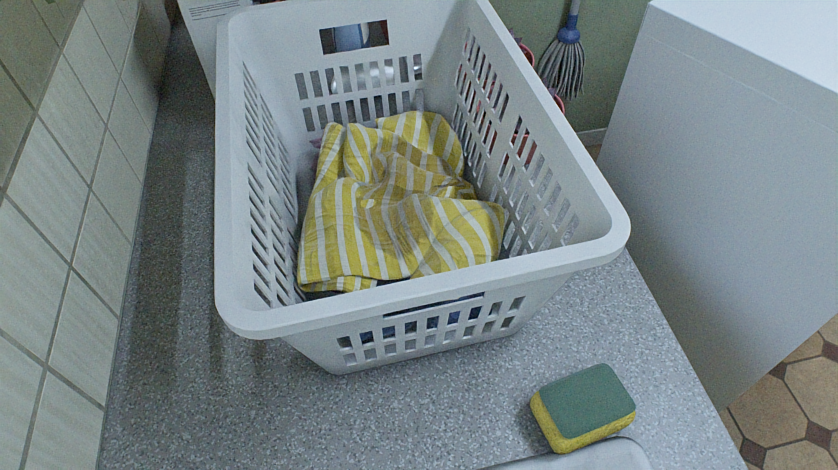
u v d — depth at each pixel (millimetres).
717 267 782
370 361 545
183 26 1025
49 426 448
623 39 1739
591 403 492
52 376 465
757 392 1448
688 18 632
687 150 722
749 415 1409
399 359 565
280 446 520
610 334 590
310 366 574
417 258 570
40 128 514
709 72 640
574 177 473
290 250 588
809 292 680
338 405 546
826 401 1426
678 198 776
